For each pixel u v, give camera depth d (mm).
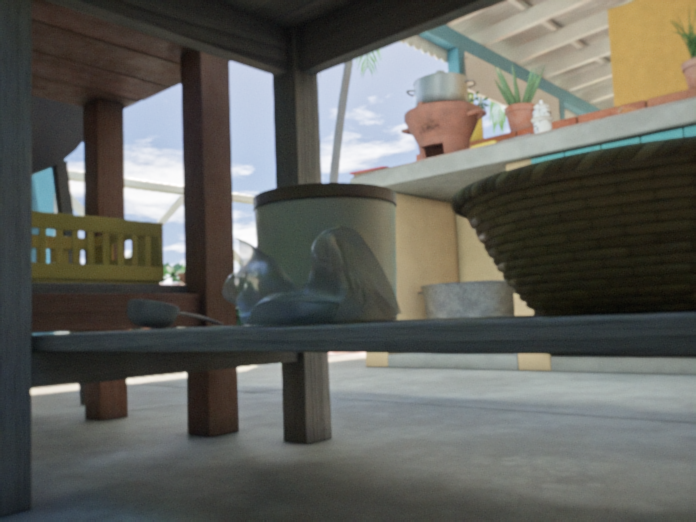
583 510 669
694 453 905
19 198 771
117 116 1544
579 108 7637
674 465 841
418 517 668
